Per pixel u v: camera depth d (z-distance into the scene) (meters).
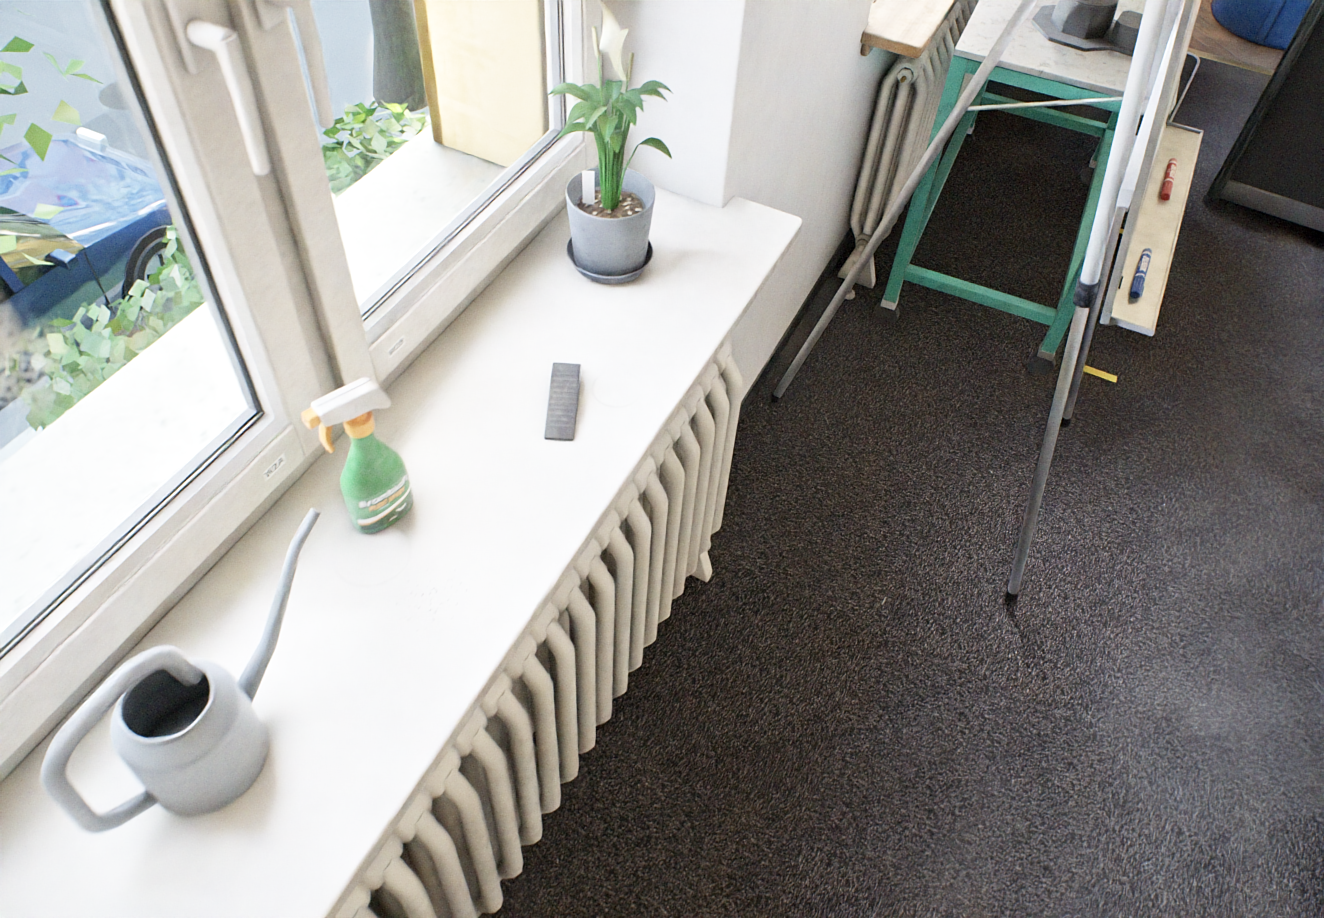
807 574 2.218
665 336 1.493
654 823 1.838
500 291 1.543
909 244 2.558
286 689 1.090
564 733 1.549
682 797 1.872
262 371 1.129
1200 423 2.589
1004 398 2.615
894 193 2.638
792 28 1.702
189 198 0.954
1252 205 3.120
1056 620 2.170
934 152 1.886
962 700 2.033
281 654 1.117
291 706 1.077
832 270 2.933
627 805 1.858
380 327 1.307
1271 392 2.679
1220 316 2.880
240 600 1.160
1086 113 3.599
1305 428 2.596
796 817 1.858
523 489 1.288
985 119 3.537
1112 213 1.495
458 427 1.353
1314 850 1.864
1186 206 3.240
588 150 1.651
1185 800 1.916
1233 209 3.242
